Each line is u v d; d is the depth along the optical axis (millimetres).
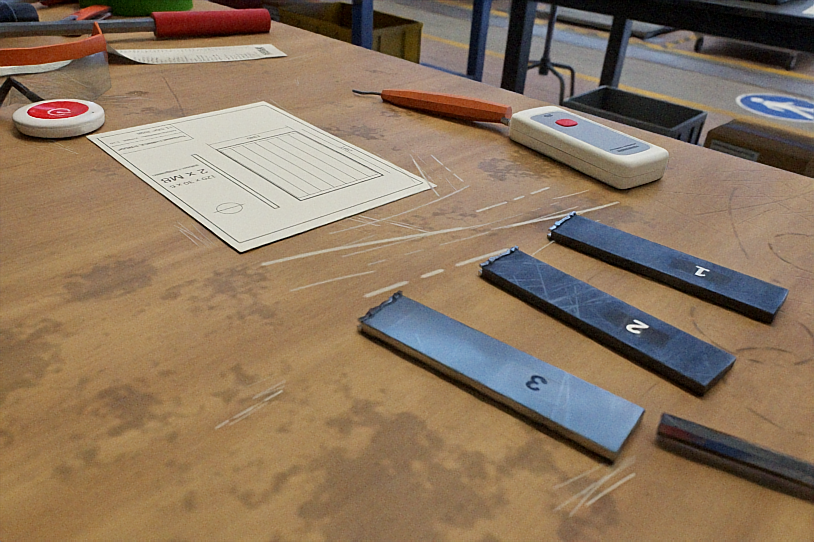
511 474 234
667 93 3846
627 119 2178
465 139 518
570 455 243
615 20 2567
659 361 283
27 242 350
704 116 2264
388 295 325
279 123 522
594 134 482
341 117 546
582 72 4154
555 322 314
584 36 5060
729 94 3889
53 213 378
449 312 316
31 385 259
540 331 307
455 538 210
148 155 454
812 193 462
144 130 494
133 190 409
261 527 210
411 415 256
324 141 496
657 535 216
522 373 271
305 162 459
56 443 235
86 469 226
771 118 3533
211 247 356
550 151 487
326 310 312
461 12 5625
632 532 216
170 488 221
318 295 322
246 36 765
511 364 276
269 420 249
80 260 338
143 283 323
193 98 566
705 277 345
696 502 228
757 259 377
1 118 499
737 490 233
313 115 546
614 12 1864
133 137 481
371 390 266
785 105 3747
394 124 538
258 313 307
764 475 240
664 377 284
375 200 414
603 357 293
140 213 384
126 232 364
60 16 793
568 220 393
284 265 344
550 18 3090
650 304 331
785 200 449
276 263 345
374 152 484
